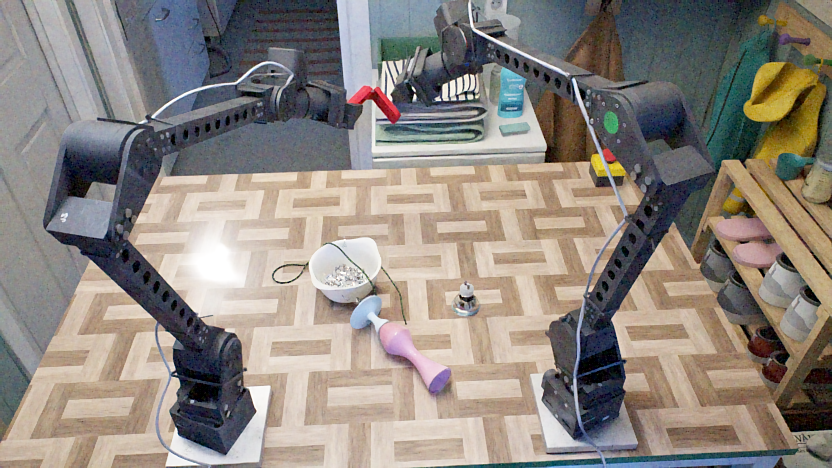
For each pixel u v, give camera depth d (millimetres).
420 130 1809
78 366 1192
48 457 1052
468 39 1041
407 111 1774
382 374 1172
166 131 773
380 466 1034
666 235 1458
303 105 1143
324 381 1161
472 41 1019
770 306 1538
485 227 1485
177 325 868
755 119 1763
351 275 1349
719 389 1141
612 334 996
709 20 2189
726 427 1083
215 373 979
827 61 1697
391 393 1140
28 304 1893
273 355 1207
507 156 1839
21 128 1886
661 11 2161
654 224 766
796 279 1478
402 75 1163
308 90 1156
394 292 1329
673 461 1080
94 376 1174
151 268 785
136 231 1485
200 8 4115
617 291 887
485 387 1148
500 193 1584
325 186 1612
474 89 1727
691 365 1181
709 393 1135
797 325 1433
